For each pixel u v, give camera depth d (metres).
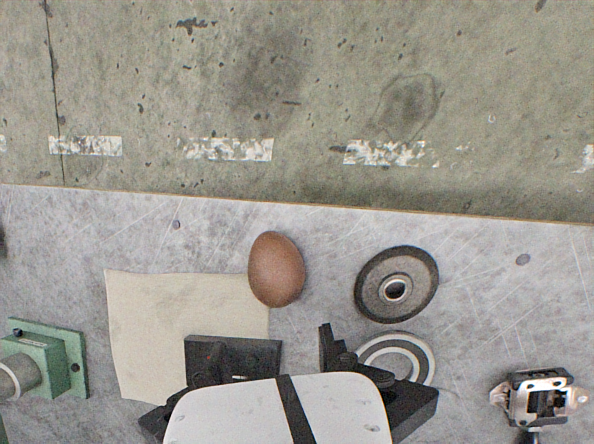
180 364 0.542
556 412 0.360
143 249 0.477
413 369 0.400
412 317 0.391
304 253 0.403
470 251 0.345
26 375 0.564
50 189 0.488
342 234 0.380
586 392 0.342
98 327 0.571
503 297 0.352
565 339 0.348
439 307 0.377
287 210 0.389
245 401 0.175
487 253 0.340
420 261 0.350
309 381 0.177
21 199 0.513
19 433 0.805
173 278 0.478
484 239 0.336
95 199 0.469
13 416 0.782
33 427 0.773
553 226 0.314
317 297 0.420
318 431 0.144
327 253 0.394
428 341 0.396
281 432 0.148
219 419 0.168
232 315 0.471
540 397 0.360
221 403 0.180
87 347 0.600
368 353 0.411
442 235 0.347
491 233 0.332
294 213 0.388
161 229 0.454
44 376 0.589
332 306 0.418
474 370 0.392
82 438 0.724
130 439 0.669
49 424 0.745
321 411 0.154
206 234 0.435
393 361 0.421
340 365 0.195
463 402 0.412
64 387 0.629
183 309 0.495
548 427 0.390
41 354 0.567
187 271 0.467
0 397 0.537
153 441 0.211
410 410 0.166
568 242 0.315
